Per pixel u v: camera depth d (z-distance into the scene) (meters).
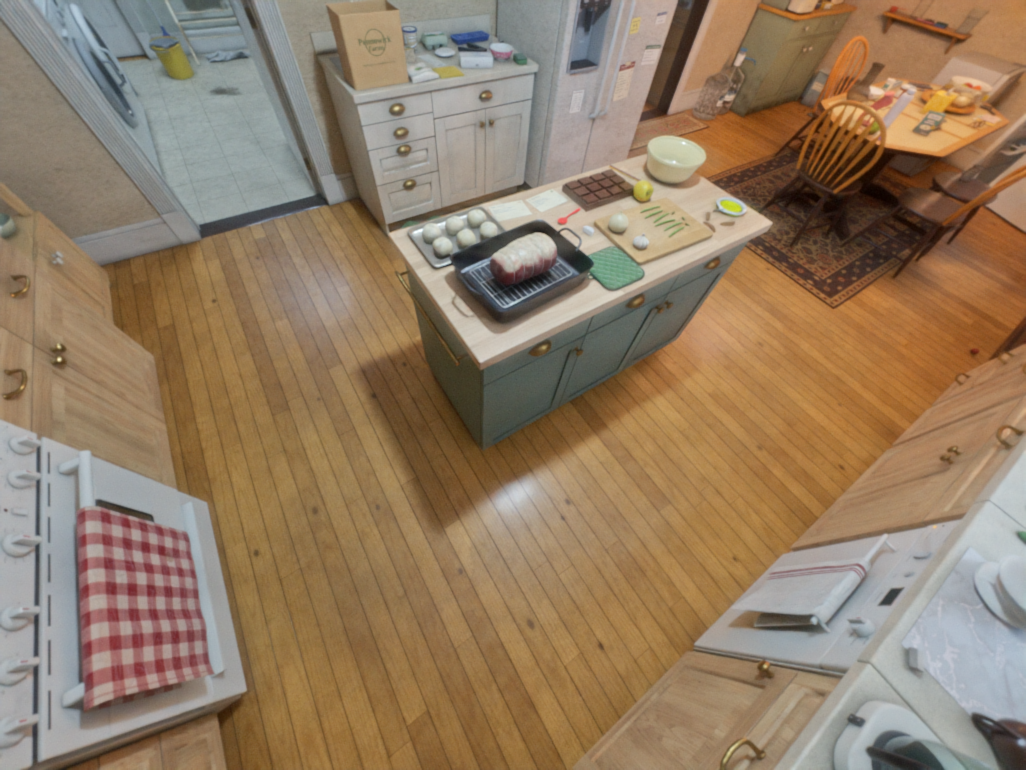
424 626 1.470
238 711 1.302
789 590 1.172
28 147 1.898
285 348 2.147
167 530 1.168
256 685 1.342
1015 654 0.762
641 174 1.711
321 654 1.402
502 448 1.899
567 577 1.597
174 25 4.068
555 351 1.386
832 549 1.341
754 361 2.323
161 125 3.393
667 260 1.384
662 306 1.667
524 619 1.504
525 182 3.122
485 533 1.672
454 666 1.408
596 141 2.873
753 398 2.169
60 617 0.823
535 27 2.308
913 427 1.934
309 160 2.698
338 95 2.239
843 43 4.297
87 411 1.313
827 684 0.806
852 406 2.184
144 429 1.570
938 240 2.948
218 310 2.267
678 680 1.236
